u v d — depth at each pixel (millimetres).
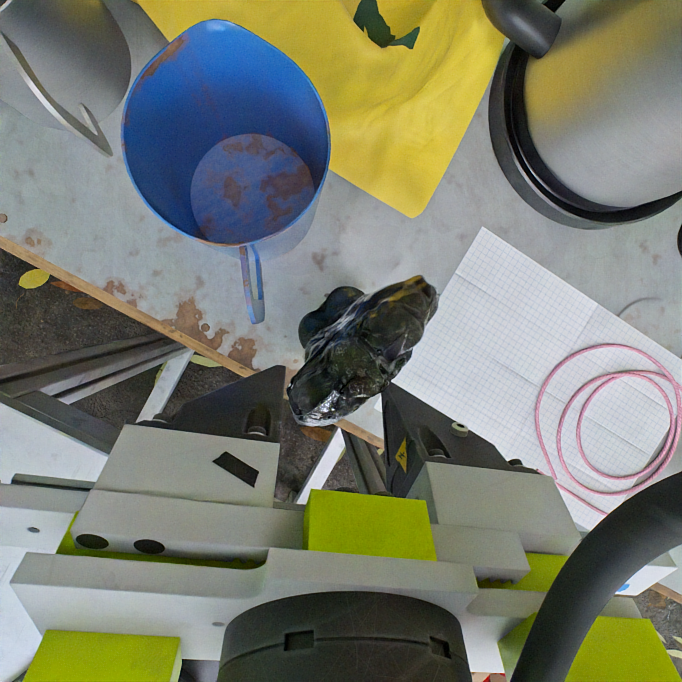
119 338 1084
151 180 230
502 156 323
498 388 350
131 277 314
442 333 341
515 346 348
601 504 369
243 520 99
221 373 1118
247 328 326
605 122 247
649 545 54
